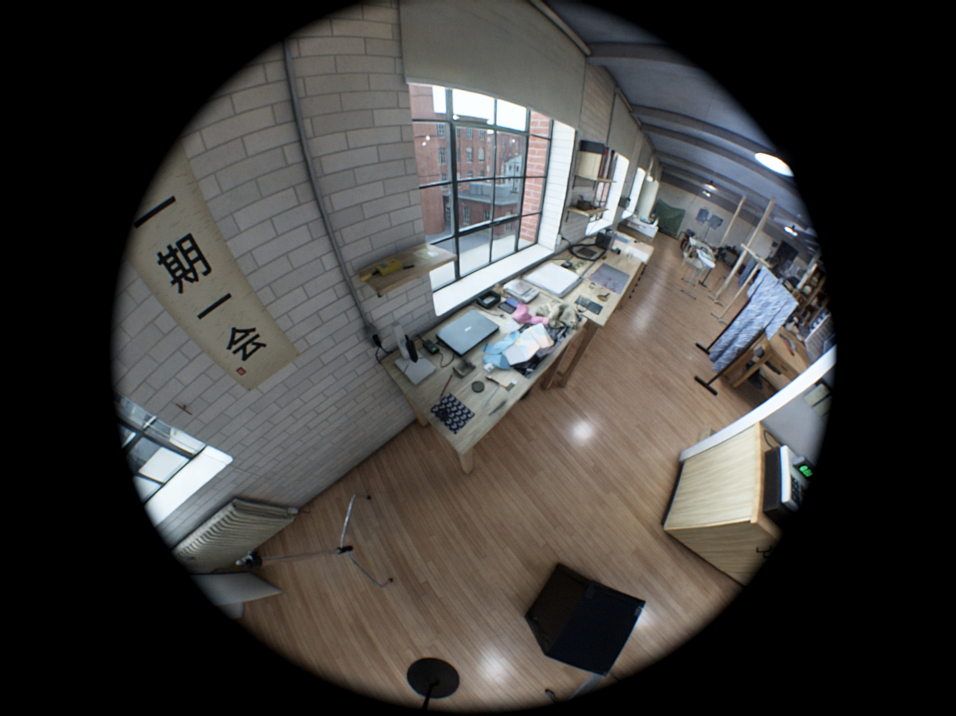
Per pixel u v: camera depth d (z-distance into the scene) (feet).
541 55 1.796
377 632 2.210
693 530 2.450
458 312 4.583
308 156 1.328
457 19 0.938
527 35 1.410
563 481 4.740
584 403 6.233
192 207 0.785
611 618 1.551
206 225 0.974
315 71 0.797
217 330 1.485
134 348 0.680
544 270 5.763
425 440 5.588
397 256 2.795
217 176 0.830
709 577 2.028
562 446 5.380
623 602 1.696
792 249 6.977
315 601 2.423
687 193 18.412
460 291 4.805
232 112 0.580
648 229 11.864
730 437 2.982
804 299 7.413
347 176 1.780
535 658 1.837
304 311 2.299
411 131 1.882
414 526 4.079
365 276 2.308
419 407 3.127
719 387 6.117
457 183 3.492
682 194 19.071
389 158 1.959
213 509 1.895
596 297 5.044
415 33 0.929
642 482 4.400
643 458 4.852
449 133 2.708
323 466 3.995
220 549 1.737
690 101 2.330
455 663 1.834
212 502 1.868
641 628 1.800
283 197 1.433
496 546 3.788
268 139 0.980
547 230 6.240
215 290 1.317
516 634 2.313
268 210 1.391
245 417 2.144
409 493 4.618
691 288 11.863
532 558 3.541
